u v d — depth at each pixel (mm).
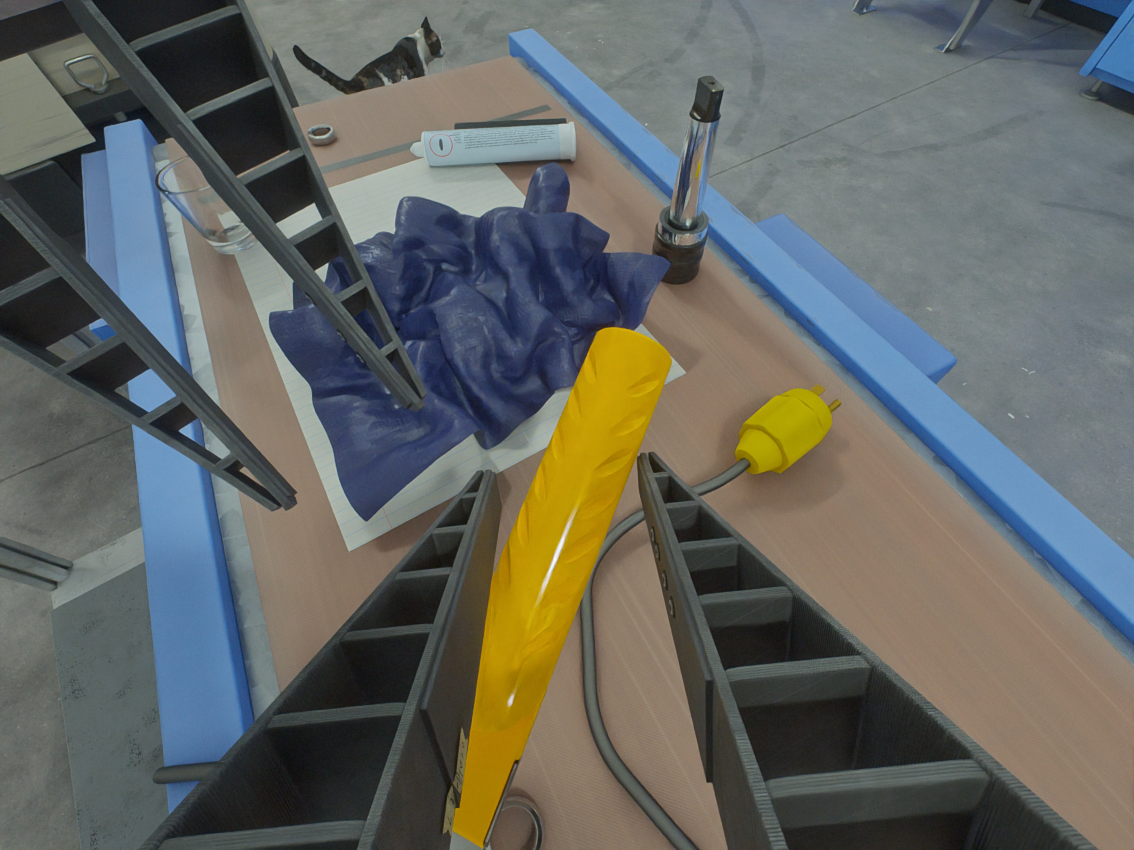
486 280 347
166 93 108
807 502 304
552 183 390
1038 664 258
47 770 892
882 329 398
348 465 299
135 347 104
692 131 314
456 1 2638
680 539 119
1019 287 1532
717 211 445
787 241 453
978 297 1509
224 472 110
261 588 277
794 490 309
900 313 407
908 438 336
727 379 353
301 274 119
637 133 511
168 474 309
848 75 2227
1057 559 287
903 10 2590
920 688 252
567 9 2588
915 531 295
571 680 254
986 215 1714
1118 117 2047
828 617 79
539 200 387
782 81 2198
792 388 349
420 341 322
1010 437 1254
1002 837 57
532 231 333
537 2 2634
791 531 295
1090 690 252
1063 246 1631
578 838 221
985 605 273
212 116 113
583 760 236
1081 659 259
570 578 127
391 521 297
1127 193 1780
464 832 120
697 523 117
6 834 845
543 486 134
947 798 58
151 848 58
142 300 387
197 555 283
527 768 234
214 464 109
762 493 307
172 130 124
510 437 328
